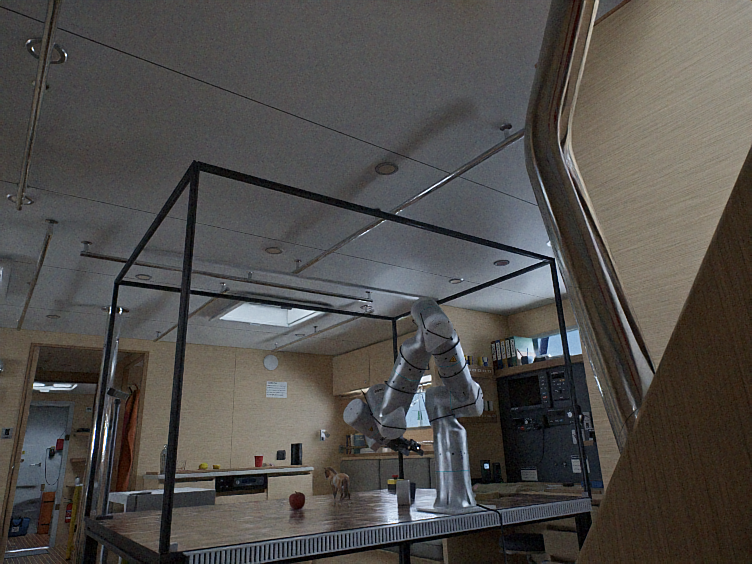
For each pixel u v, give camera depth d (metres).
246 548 1.294
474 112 1.629
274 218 2.295
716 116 0.966
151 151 1.764
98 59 1.354
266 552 1.316
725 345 0.217
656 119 1.060
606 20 1.195
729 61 0.963
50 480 8.842
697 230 0.962
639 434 0.240
